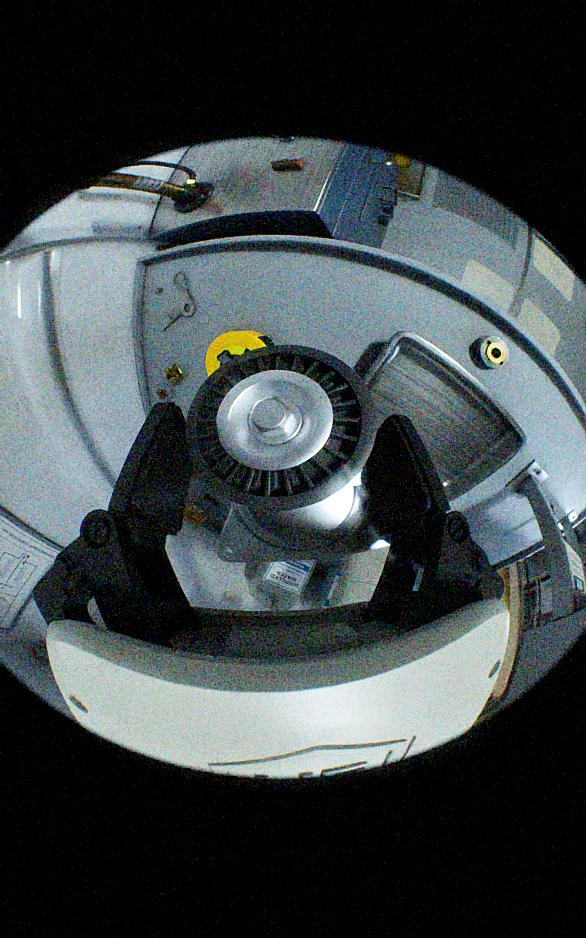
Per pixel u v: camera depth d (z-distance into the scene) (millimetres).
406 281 127
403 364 198
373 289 151
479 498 256
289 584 584
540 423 128
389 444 62
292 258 151
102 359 270
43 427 204
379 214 167
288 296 194
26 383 134
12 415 132
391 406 241
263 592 690
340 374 56
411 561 53
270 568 616
